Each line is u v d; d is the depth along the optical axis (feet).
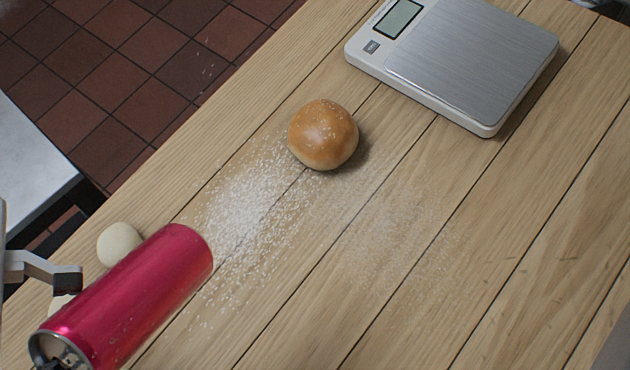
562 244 1.970
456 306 1.909
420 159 2.186
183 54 6.493
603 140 2.140
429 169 2.162
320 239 2.075
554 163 2.118
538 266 1.943
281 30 2.571
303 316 1.949
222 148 2.307
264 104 2.388
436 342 1.862
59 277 1.174
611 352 0.241
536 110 2.233
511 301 1.898
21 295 2.098
